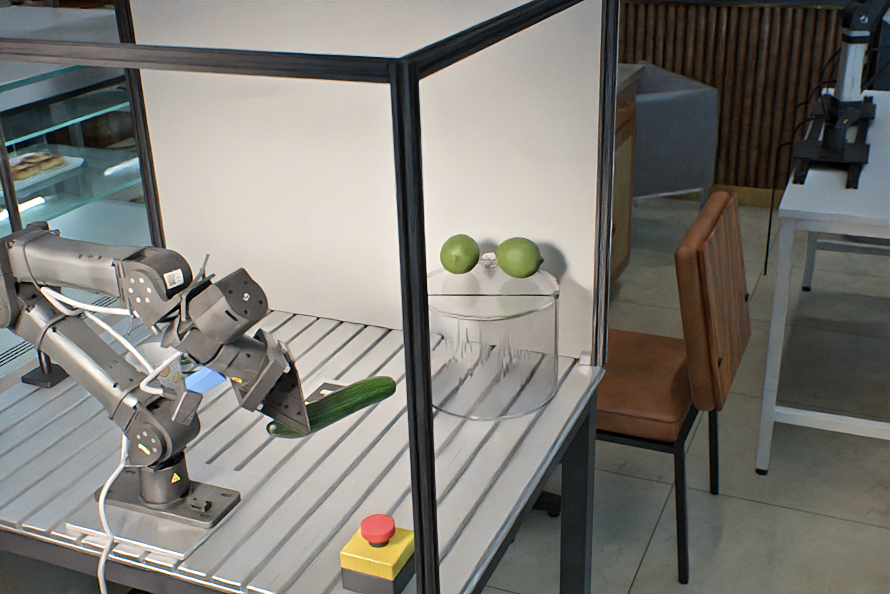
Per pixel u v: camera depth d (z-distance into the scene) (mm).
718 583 2550
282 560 1264
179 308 1232
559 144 1599
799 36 4712
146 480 1330
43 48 1027
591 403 1704
